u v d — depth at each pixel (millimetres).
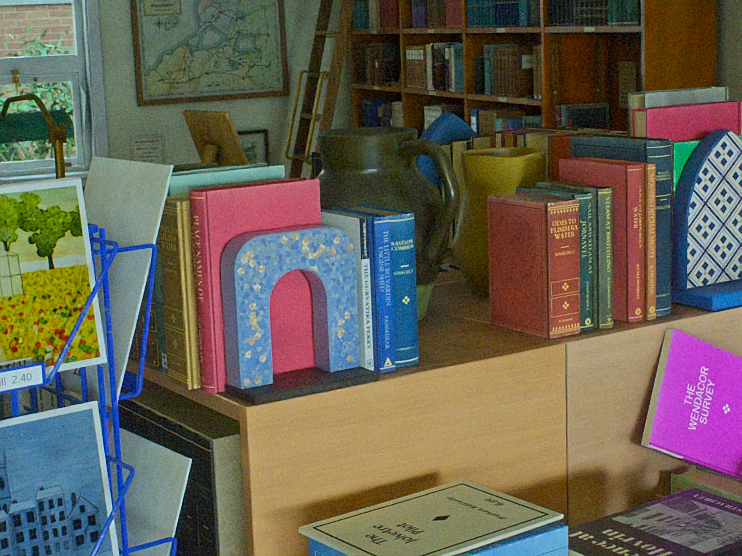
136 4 8670
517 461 1401
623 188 1475
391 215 1316
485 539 1156
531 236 1438
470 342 1435
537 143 1802
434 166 1984
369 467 1303
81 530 1000
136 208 1065
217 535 1357
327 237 1278
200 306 1263
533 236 1435
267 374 1262
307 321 1316
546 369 1406
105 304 1009
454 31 7267
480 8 6970
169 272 1288
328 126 8286
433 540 1158
